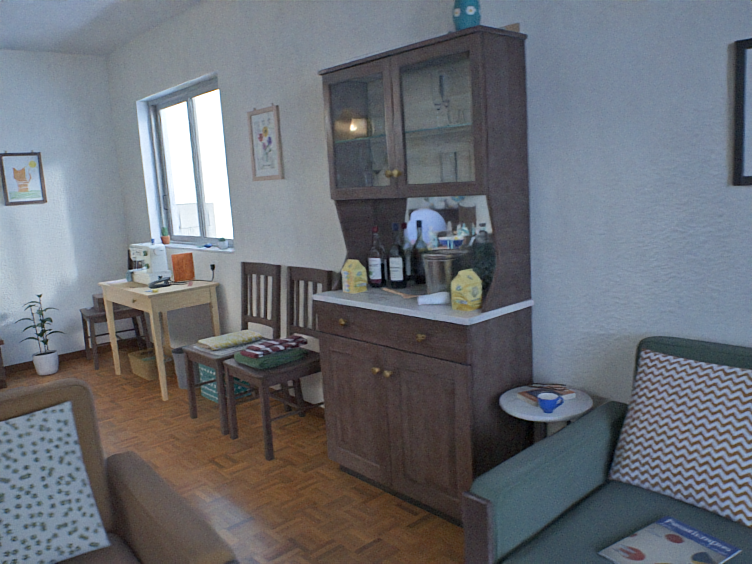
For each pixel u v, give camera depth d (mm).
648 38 1944
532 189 2358
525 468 1650
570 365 2357
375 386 2599
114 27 4439
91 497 1670
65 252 5242
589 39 2091
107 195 5441
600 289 2214
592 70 2102
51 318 4860
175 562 1386
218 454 3244
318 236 3420
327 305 2760
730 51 1775
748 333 1865
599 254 2195
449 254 2454
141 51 4756
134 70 4908
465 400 2228
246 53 3665
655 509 1686
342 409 2805
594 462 1857
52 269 5182
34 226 5059
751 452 1576
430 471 2431
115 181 5477
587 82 2122
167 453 3291
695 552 1467
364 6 2868
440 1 2536
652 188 2016
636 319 2130
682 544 1504
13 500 1519
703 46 1827
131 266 5419
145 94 4820
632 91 2011
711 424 1637
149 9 4073
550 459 1711
